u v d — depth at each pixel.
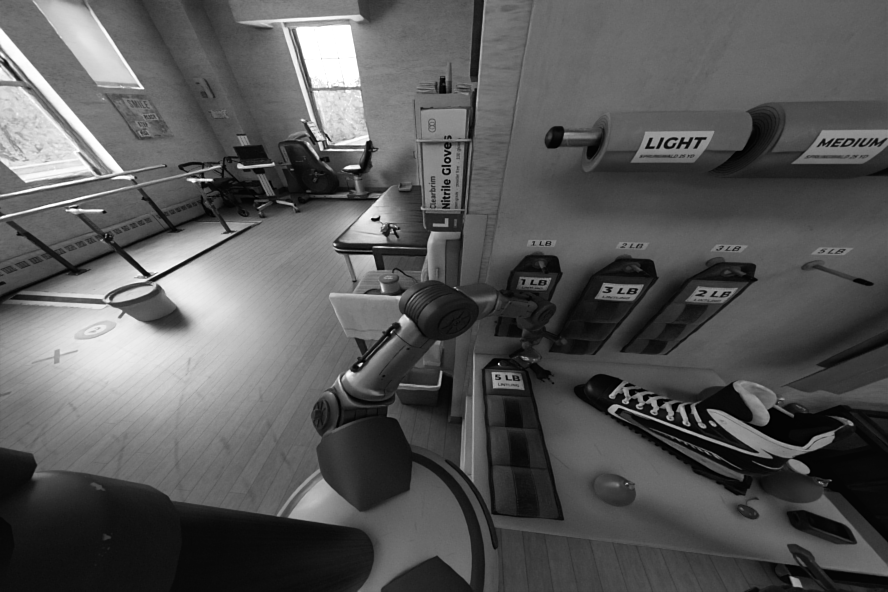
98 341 1.895
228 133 4.209
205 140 4.085
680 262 0.509
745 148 0.321
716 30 0.288
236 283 2.494
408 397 1.356
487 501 0.513
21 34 2.379
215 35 3.613
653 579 0.907
